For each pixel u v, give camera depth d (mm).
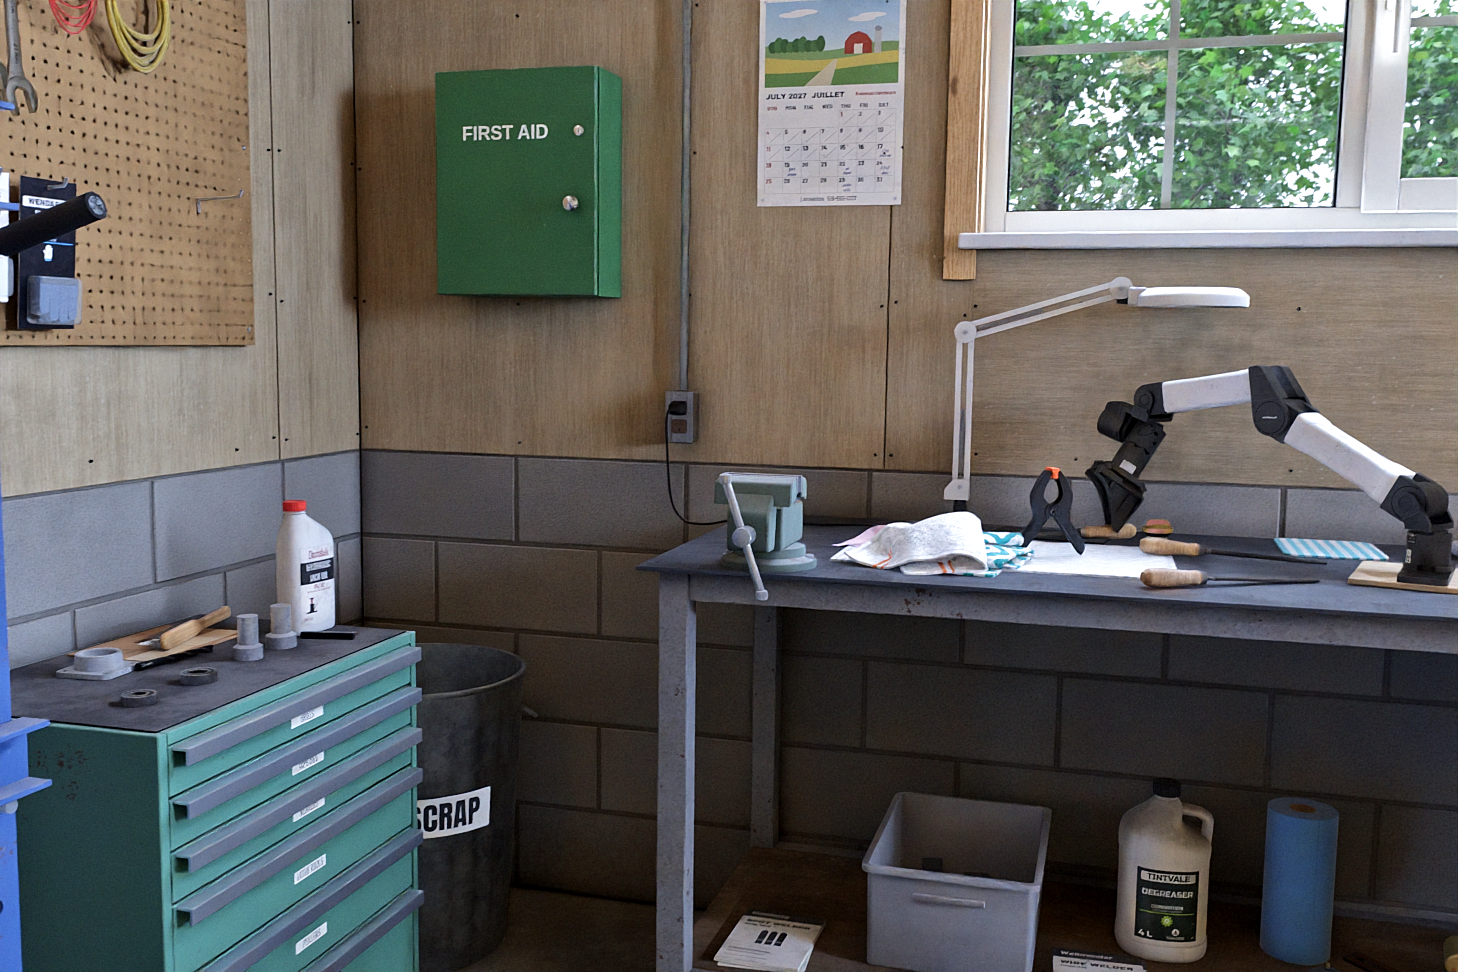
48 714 1865
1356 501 2548
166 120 2405
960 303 2710
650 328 2892
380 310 3063
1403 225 2546
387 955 2385
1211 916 2535
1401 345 2500
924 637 2799
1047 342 2671
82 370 2271
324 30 2906
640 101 2847
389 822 2371
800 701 2886
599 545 2976
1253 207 2640
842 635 2846
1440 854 2571
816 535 2536
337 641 2326
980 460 2730
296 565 2344
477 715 2645
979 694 2780
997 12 2705
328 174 2942
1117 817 2728
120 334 2317
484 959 2751
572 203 2719
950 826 2636
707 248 2840
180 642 2265
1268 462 2583
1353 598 1979
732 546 2072
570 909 2996
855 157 2735
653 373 2901
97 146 2247
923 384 2746
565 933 2875
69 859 1838
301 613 2356
